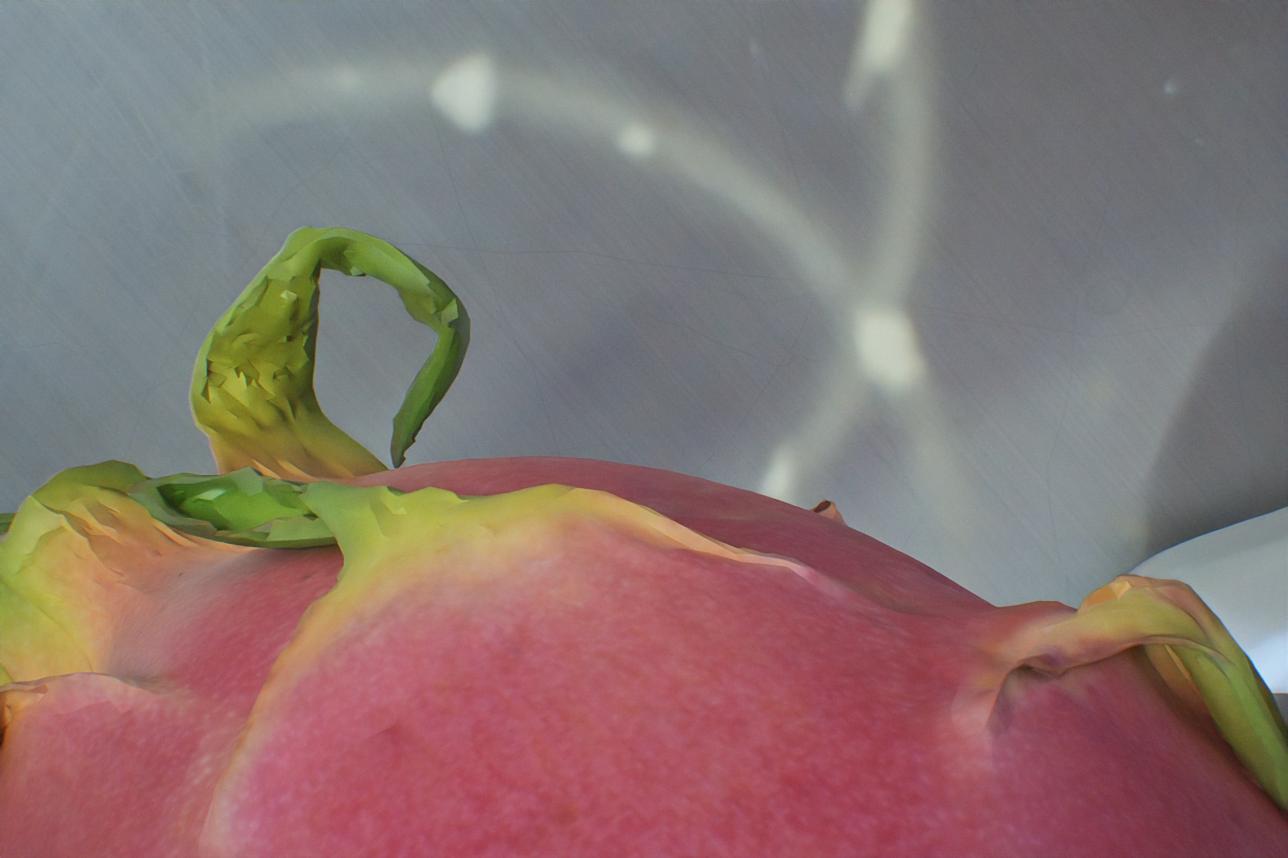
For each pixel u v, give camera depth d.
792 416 0.192
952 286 0.195
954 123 0.195
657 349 0.189
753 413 0.191
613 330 0.188
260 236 0.182
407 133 0.184
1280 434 0.202
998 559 0.196
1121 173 0.198
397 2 0.184
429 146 0.185
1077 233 0.197
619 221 0.188
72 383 0.179
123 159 0.179
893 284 0.194
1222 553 0.181
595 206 0.188
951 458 0.195
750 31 0.190
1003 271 0.196
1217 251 0.200
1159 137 0.199
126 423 0.179
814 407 0.192
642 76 0.188
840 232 0.192
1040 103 0.196
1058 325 0.197
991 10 0.195
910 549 0.194
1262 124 0.201
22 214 0.178
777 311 0.191
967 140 0.195
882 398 0.193
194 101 0.180
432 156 0.185
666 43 0.189
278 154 0.182
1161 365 0.199
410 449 0.185
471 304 0.185
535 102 0.187
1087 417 0.198
